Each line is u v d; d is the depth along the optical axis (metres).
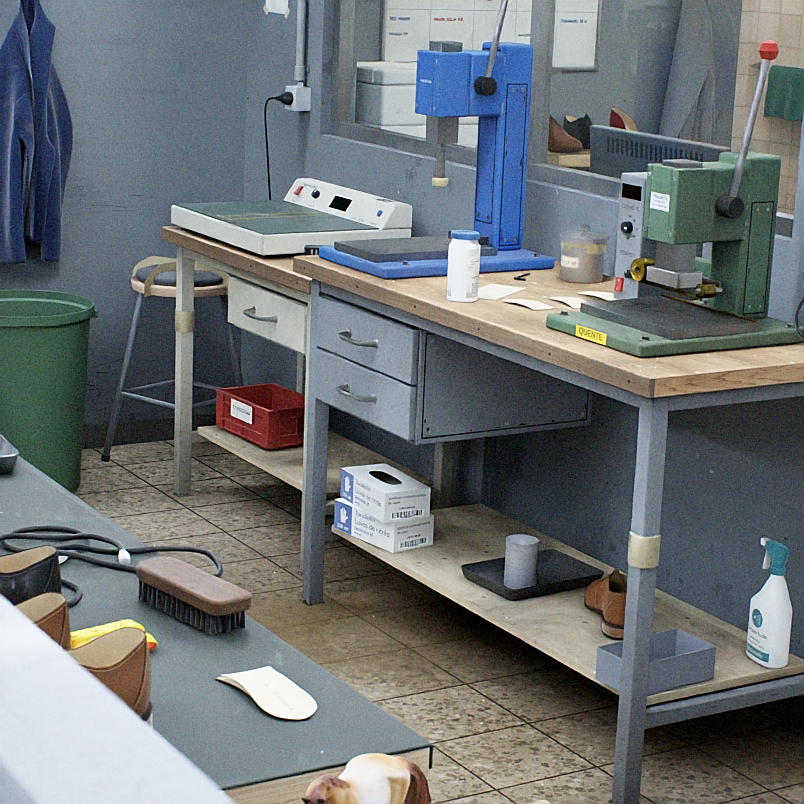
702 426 4.459
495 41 4.560
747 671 4.001
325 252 4.685
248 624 2.175
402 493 4.651
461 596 4.381
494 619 4.267
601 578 4.380
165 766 0.497
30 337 5.507
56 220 5.956
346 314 4.593
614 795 3.845
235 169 6.323
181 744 1.851
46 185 5.855
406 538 4.683
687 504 4.531
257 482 5.964
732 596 4.421
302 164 5.998
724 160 3.972
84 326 5.643
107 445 6.104
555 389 4.580
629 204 4.107
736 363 3.731
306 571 4.896
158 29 6.077
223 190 6.318
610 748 4.113
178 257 5.631
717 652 4.101
